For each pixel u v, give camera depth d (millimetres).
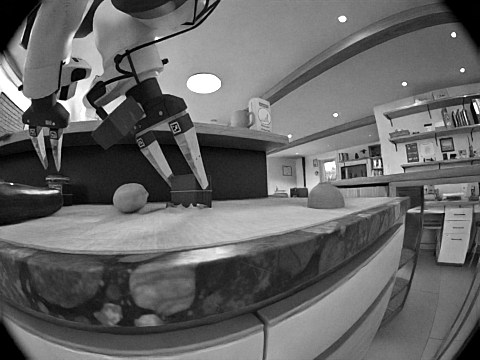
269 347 96
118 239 84
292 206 287
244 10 813
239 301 71
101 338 53
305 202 366
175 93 1976
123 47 133
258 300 75
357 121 2719
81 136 395
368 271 174
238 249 81
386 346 426
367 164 4301
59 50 70
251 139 656
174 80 1685
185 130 219
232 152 779
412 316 527
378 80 1416
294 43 1164
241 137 629
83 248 58
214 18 881
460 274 475
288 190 6924
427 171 399
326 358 144
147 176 607
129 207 209
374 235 145
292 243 87
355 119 2728
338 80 1649
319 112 2638
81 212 195
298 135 3967
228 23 949
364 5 498
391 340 448
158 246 79
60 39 57
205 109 2554
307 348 119
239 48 1271
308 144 4755
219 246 86
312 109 2550
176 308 57
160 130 494
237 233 111
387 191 621
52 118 138
